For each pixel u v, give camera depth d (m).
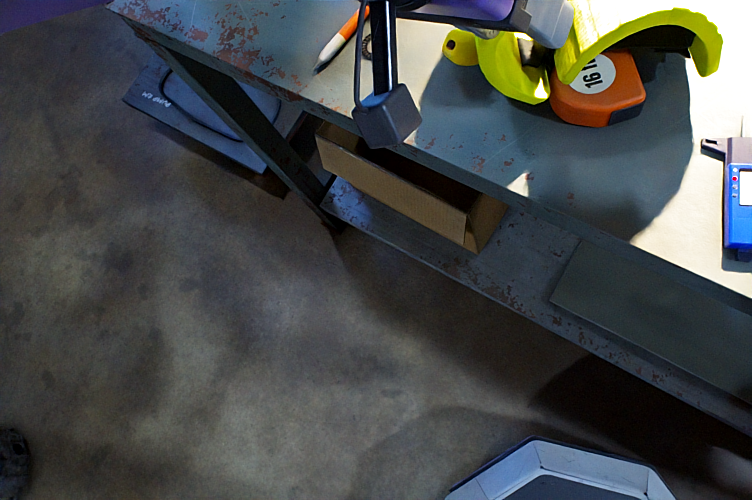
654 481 0.983
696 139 0.483
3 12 0.145
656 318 1.052
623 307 1.064
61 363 1.586
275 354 1.438
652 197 0.479
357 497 1.295
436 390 1.317
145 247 1.623
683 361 1.022
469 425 1.279
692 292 1.061
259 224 1.553
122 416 1.496
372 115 0.274
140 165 1.708
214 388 1.454
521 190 0.509
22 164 1.827
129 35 1.867
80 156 1.776
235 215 1.579
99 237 1.673
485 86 0.546
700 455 1.154
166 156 1.694
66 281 1.659
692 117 0.489
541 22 0.329
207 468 1.400
